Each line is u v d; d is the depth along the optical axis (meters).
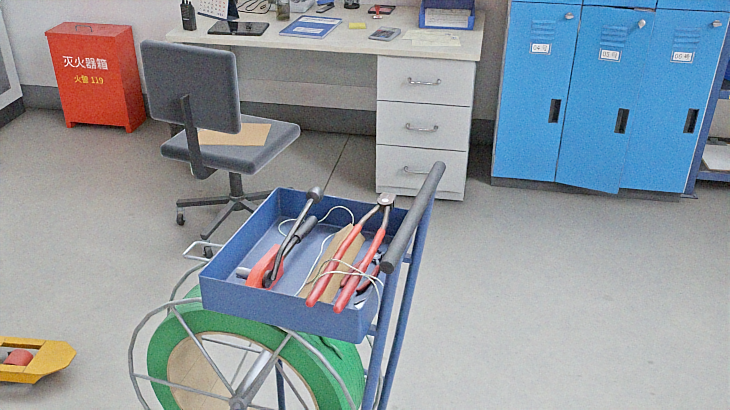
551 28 3.063
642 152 3.271
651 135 3.223
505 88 3.238
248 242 1.595
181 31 3.231
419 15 3.257
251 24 3.281
